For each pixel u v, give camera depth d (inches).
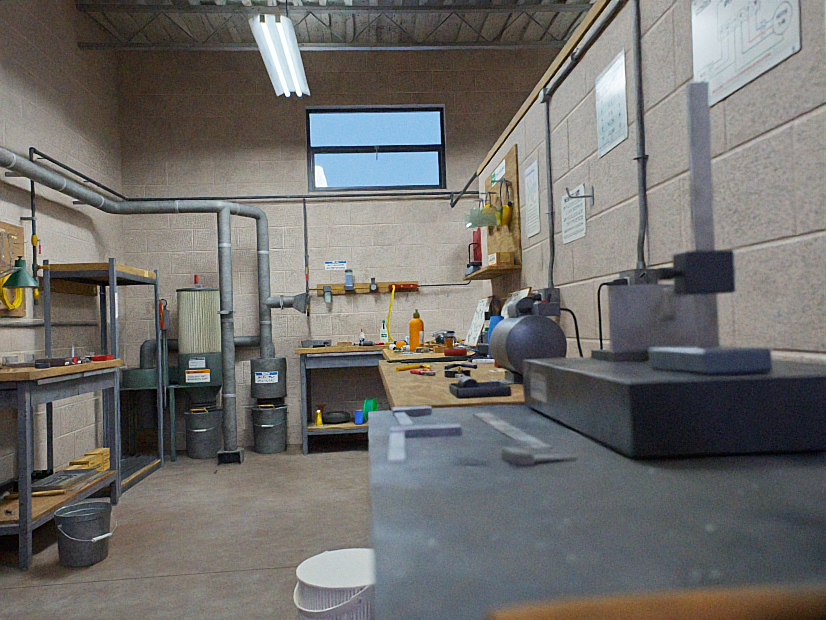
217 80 236.41
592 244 85.47
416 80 241.22
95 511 127.81
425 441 32.80
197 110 235.69
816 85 43.43
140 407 216.48
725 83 53.56
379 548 17.40
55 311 180.51
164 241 233.73
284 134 237.50
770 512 19.49
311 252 237.07
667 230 64.53
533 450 29.59
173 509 154.67
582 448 29.67
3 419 153.83
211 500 161.25
